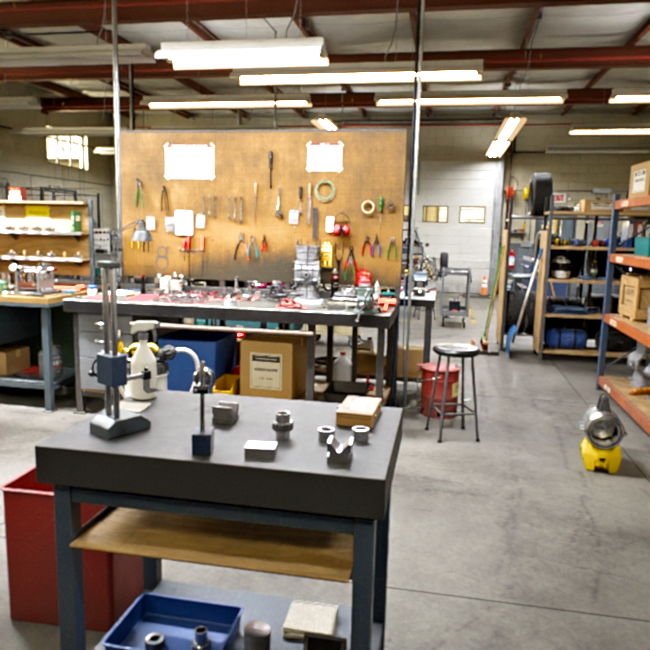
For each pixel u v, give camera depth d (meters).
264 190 5.225
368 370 5.533
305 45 4.451
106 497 1.657
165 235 5.451
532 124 13.704
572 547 2.995
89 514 2.229
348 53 10.092
